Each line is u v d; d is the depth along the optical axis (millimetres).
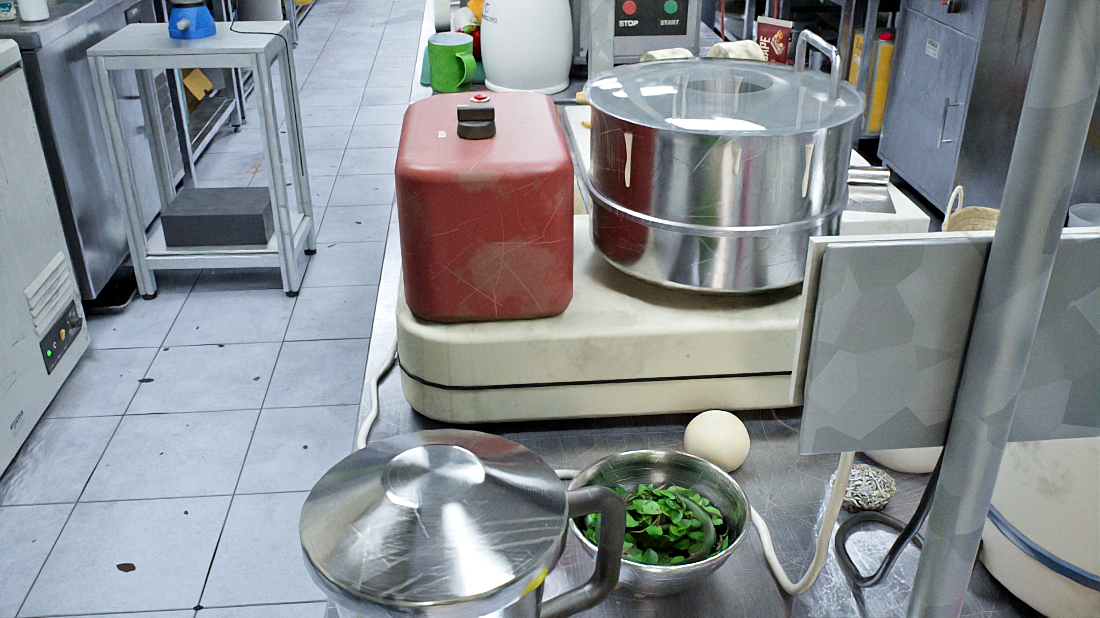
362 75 5237
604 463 691
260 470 2151
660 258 785
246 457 2196
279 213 2778
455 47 1718
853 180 1266
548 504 483
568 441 808
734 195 743
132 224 2774
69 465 2167
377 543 449
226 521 1998
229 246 2867
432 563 441
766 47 1440
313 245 3148
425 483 470
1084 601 583
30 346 2233
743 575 667
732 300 817
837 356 434
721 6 5275
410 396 818
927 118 3187
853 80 3726
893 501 737
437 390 793
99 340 2672
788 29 1412
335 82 5110
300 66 5424
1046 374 448
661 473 703
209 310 2828
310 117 4547
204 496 2073
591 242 865
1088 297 430
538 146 759
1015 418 459
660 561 632
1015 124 2960
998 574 631
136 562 1889
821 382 439
